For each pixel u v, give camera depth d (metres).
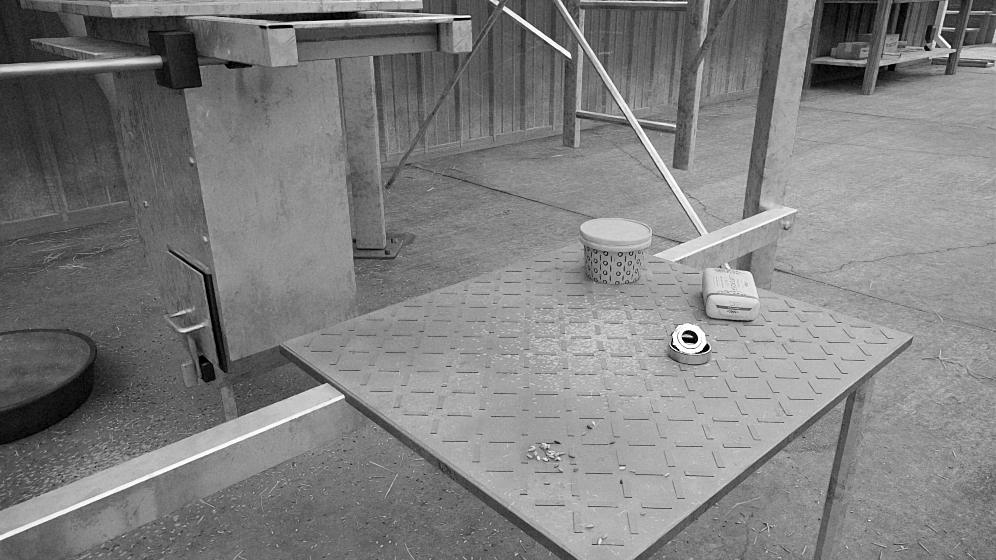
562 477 0.573
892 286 2.088
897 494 1.245
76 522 0.558
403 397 0.684
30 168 2.488
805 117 4.665
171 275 1.344
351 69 2.137
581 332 0.810
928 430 1.422
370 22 0.891
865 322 0.831
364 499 1.236
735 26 5.102
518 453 0.602
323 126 1.262
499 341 0.790
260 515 1.200
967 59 7.455
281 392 1.560
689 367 0.735
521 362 0.746
